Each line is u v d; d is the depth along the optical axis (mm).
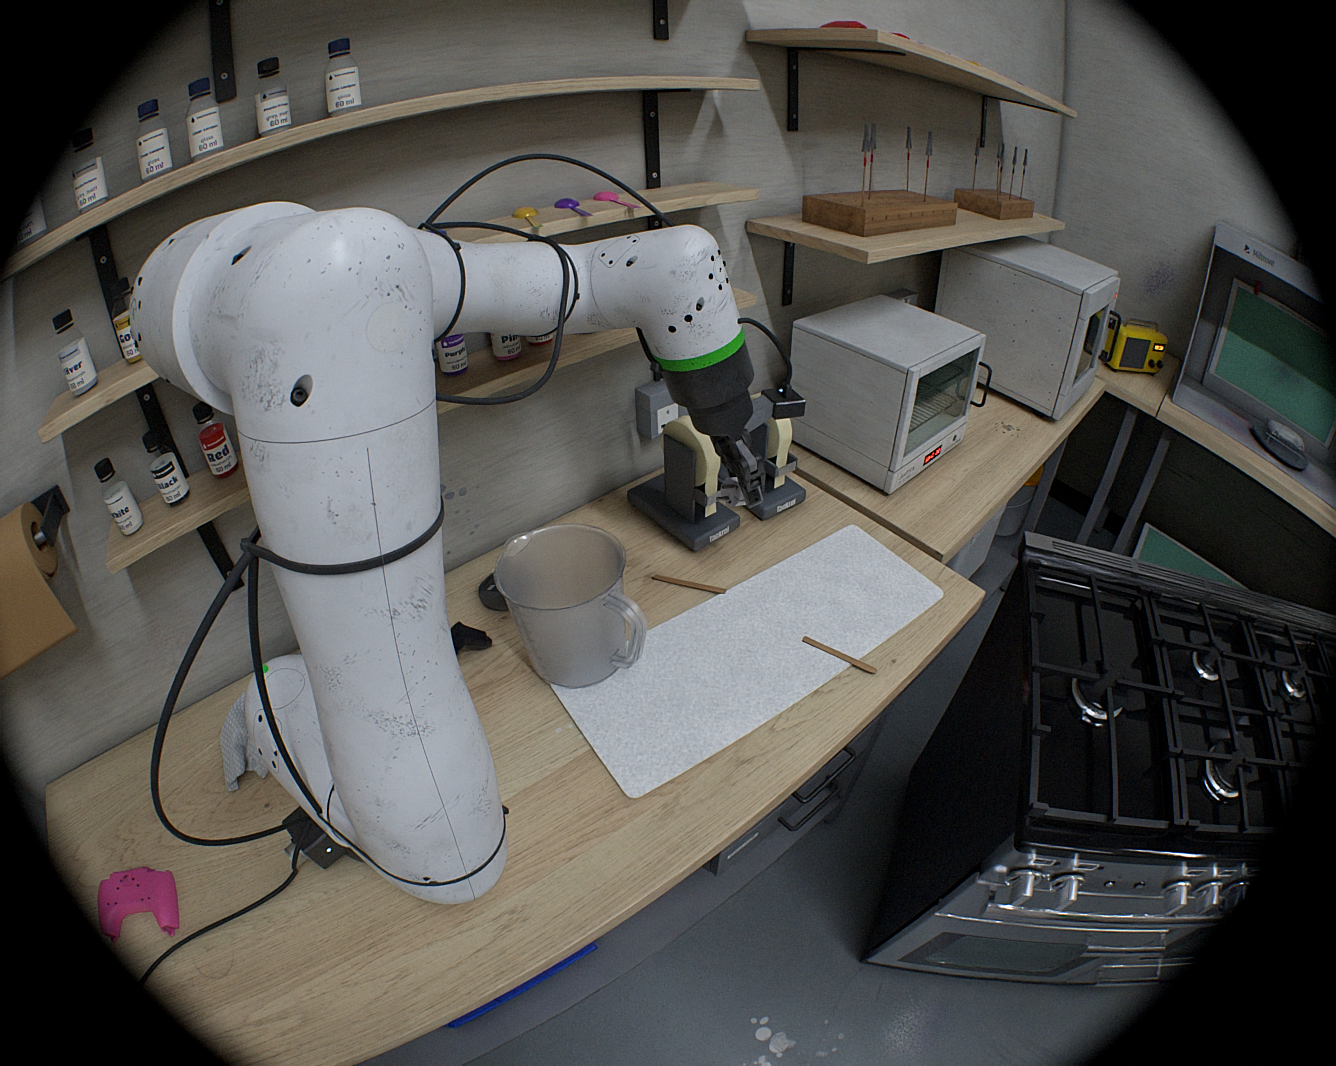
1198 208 1381
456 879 391
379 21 486
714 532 987
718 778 681
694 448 926
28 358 396
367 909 533
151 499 580
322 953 479
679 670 805
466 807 371
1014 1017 925
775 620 866
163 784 616
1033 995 958
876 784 1543
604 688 785
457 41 560
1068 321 1138
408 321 240
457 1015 463
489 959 503
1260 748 592
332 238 202
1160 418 1405
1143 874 550
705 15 727
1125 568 912
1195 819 546
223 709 735
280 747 354
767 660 811
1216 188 1272
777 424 966
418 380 258
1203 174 1289
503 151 688
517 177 721
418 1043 865
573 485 1065
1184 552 1836
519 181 726
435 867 375
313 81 484
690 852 608
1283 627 762
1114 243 1765
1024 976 923
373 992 453
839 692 768
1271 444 1199
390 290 224
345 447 237
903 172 1212
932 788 1180
